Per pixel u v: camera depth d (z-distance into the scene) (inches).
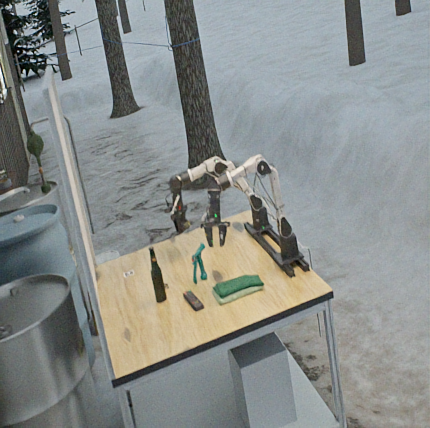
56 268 146.98
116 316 113.28
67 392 101.31
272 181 109.97
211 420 118.39
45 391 98.46
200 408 122.59
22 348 95.42
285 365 109.24
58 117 120.79
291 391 110.75
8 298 110.49
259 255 121.81
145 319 109.41
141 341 102.71
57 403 99.88
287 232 111.84
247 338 100.06
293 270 109.51
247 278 110.85
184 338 100.13
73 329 104.23
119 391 95.47
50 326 98.45
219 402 122.82
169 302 113.08
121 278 128.48
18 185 322.41
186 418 120.84
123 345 102.99
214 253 128.22
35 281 114.77
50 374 98.79
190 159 299.32
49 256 145.22
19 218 156.50
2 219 157.94
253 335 100.38
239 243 129.69
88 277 89.88
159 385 133.37
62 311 101.18
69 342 102.44
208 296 111.39
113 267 135.00
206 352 98.40
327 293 102.14
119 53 525.33
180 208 125.71
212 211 108.86
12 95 420.06
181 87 289.46
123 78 529.91
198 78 286.99
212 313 105.33
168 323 106.00
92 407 108.07
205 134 292.89
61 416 100.82
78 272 181.27
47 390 98.67
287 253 113.37
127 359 98.62
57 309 99.64
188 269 124.20
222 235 109.00
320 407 113.96
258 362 107.52
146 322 108.30
